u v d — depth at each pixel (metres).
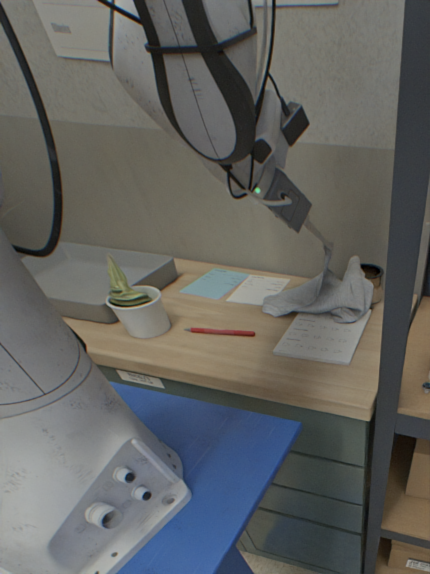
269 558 1.268
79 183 0.786
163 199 0.763
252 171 0.465
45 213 0.867
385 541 1.252
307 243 0.752
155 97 0.393
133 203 0.788
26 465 0.264
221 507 0.371
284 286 0.765
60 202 0.191
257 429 0.445
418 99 0.266
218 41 0.315
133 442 0.311
